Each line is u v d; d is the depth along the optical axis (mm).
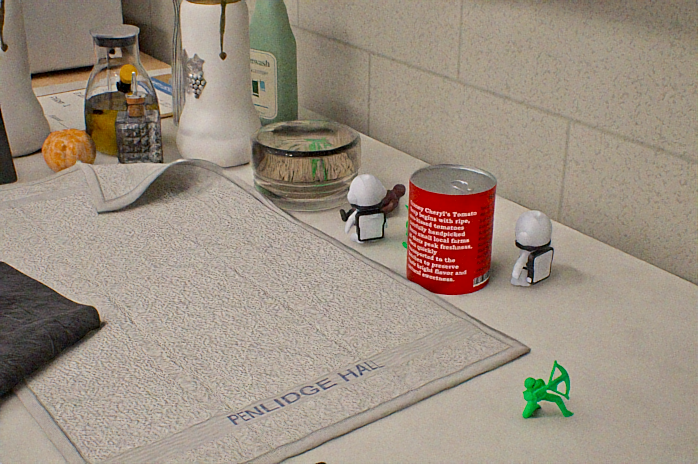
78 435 748
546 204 1204
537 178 1206
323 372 832
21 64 1316
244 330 898
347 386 814
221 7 1197
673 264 1060
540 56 1154
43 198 1193
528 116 1194
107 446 733
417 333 896
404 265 1037
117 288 974
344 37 1488
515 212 1174
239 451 730
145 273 1005
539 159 1196
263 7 1403
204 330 897
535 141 1194
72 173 1244
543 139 1182
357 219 1061
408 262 996
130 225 1117
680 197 1031
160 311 929
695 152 1002
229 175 1186
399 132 1426
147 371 833
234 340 882
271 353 859
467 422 774
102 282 987
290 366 840
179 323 908
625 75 1055
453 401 801
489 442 750
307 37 1577
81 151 1253
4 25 1279
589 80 1099
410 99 1386
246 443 738
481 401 801
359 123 1509
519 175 1232
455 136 1321
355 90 1497
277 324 908
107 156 1349
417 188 949
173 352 862
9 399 799
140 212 1154
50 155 1248
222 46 1247
